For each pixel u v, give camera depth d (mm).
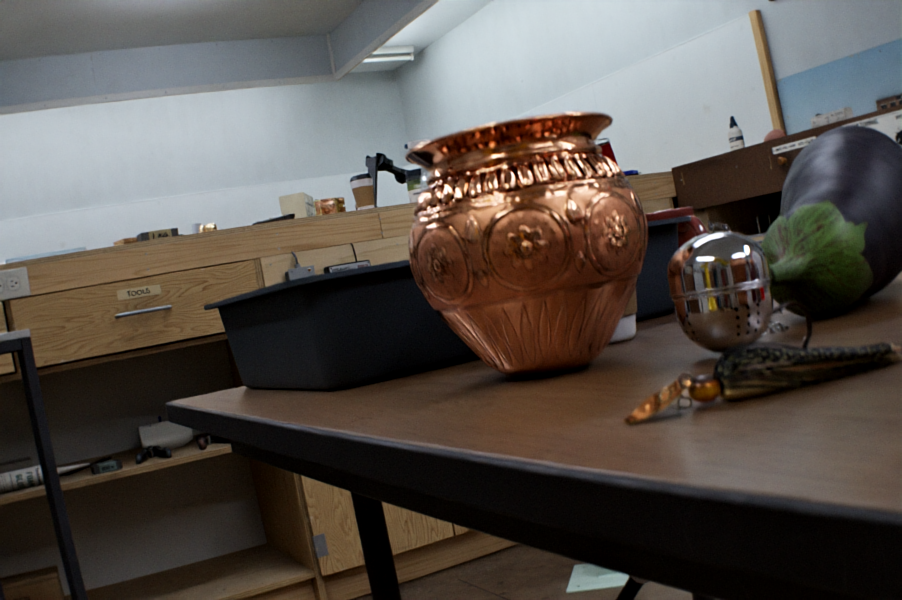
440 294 475
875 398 264
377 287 633
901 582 158
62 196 5014
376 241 2519
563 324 462
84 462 2470
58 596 2131
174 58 4538
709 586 268
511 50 4819
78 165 5064
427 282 479
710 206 2974
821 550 175
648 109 3944
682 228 958
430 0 3875
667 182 3022
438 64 5526
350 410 499
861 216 510
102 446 2572
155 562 2620
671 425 290
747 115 3449
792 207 567
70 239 5005
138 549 2600
